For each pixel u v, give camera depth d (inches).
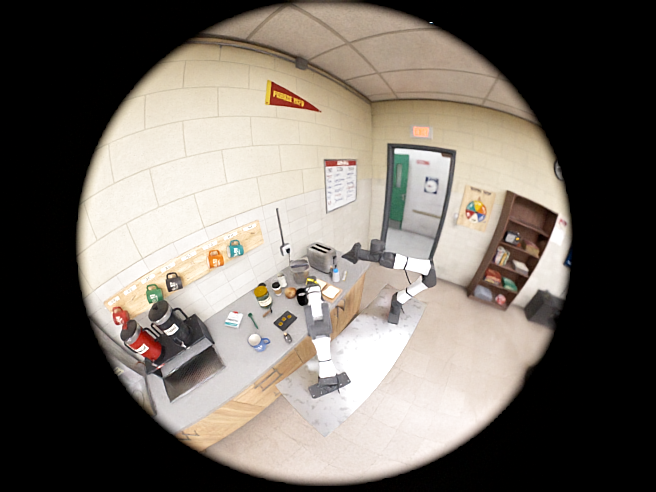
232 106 24.23
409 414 28.46
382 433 24.20
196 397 14.94
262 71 23.81
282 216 49.07
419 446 14.98
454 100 39.94
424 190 129.45
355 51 24.08
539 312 29.05
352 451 19.37
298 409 16.81
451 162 62.26
